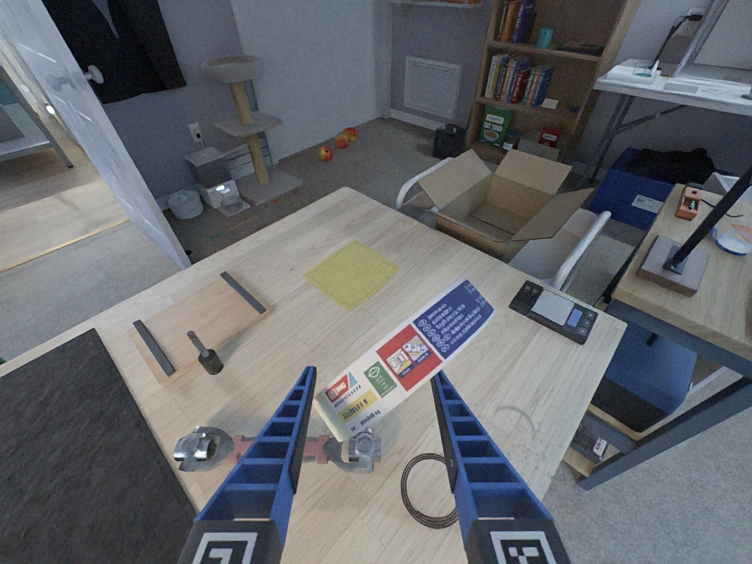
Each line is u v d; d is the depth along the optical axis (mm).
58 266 1820
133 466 401
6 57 3411
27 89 3560
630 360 775
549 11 2048
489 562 87
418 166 2586
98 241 1975
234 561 88
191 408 455
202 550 90
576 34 2017
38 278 1754
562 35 2066
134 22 1592
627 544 924
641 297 584
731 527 947
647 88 1512
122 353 521
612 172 1899
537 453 406
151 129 1944
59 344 536
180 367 490
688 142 1948
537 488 379
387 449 412
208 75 1789
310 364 500
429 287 611
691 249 590
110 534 354
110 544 347
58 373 493
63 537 352
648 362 770
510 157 918
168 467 399
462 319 145
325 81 2659
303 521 362
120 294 1657
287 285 622
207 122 2150
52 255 1890
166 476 392
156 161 2044
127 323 564
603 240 1886
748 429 1137
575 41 2038
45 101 2883
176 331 538
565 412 441
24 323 1536
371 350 137
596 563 897
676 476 1040
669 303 572
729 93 1430
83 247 1937
